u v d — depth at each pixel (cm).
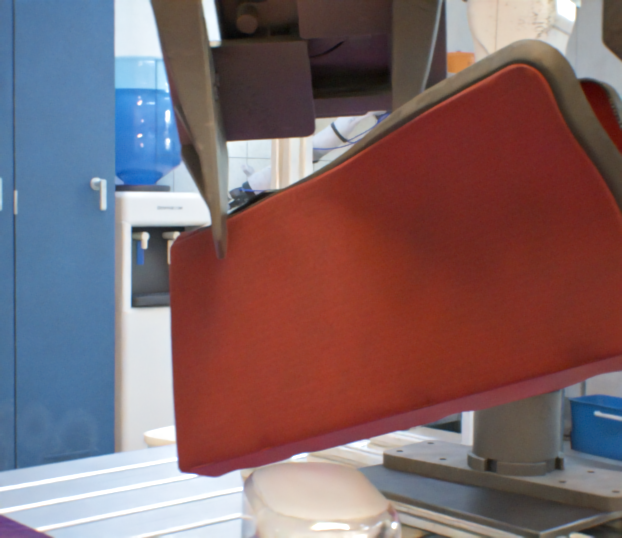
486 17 82.4
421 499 80.9
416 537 81.8
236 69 51.1
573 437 459.7
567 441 477.8
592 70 508.0
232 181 406.4
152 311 346.5
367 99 52.9
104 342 326.2
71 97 315.5
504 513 77.6
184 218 351.7
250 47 50.4
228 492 93.2
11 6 303.1
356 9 49.1
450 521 81.3
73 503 88.9
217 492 92.7
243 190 376.7
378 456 96.7
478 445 85.7
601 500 78.7
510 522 75.5
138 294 351.8
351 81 53.4
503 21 81.8
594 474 84.5
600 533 80.5
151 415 348.1
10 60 303.8
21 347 310.3
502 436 84.1
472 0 82.9
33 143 309.2
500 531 77.6
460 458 89.1
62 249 316.4
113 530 82.0
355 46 51.0
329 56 52.9
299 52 50.5
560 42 83.3
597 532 80.7
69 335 319.1
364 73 53.5
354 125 370.7
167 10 47.2
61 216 315.6
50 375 316.2
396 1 46.7
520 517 76.7
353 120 370.2
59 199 315.0
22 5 305.1
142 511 87.9
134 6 378.0
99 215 323.0
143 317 344.5
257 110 52.6
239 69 51.1
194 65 47.7
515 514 77.4
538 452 84.0
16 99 305.5
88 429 324.5
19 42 305.1
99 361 325.5
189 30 47.4
